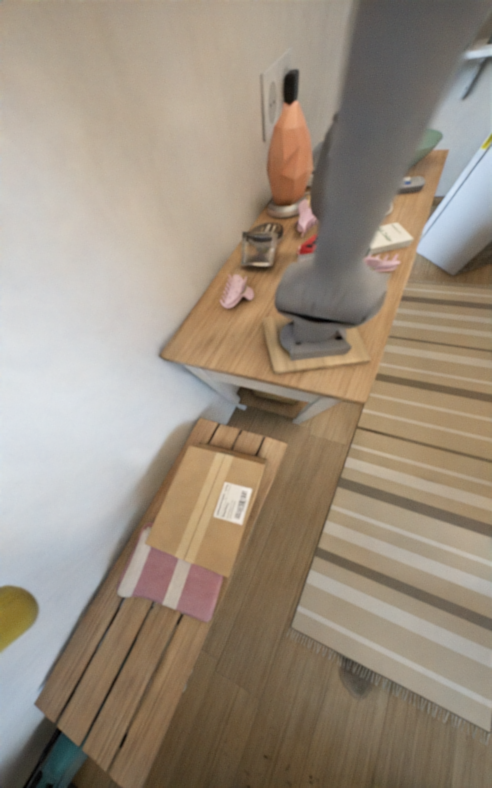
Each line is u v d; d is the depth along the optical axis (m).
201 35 0.240
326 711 0.677
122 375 0.338
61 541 0.365
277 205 0.466
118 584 0.506
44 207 0.183
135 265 0.281
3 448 0.229
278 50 0.358
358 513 0.866
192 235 0.352
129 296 0.292
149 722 0.433
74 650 0.499
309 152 0.388
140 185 0.246
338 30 0.511
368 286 0.188
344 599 0.771
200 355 0.365
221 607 0.821
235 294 0.373
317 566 0.820
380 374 1.083
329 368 0.316
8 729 0.449
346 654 0.716
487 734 0.612
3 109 0.146
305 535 0.869
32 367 0.222
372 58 0.071
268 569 0.844
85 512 0.391
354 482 0.912
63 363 0.249
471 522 0.799
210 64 0.263
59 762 0.512
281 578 0.827
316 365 0.307
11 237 0.173
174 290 0.366
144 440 0.471
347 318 0.221
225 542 0.430
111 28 0.176
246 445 0.625
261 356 0.344
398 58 0.069
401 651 0.699
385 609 0.744
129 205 0.244
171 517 0.465
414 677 0.673
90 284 0.241
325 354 0.301
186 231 0.337
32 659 0.426
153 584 0.506
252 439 0.629
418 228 0.401
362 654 0.710
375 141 0.090
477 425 0.923
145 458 0.507
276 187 0.427
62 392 0.262
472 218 1.039
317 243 0.157
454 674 0.662
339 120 0.091
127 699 0.451
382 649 0.707
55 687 0.478
